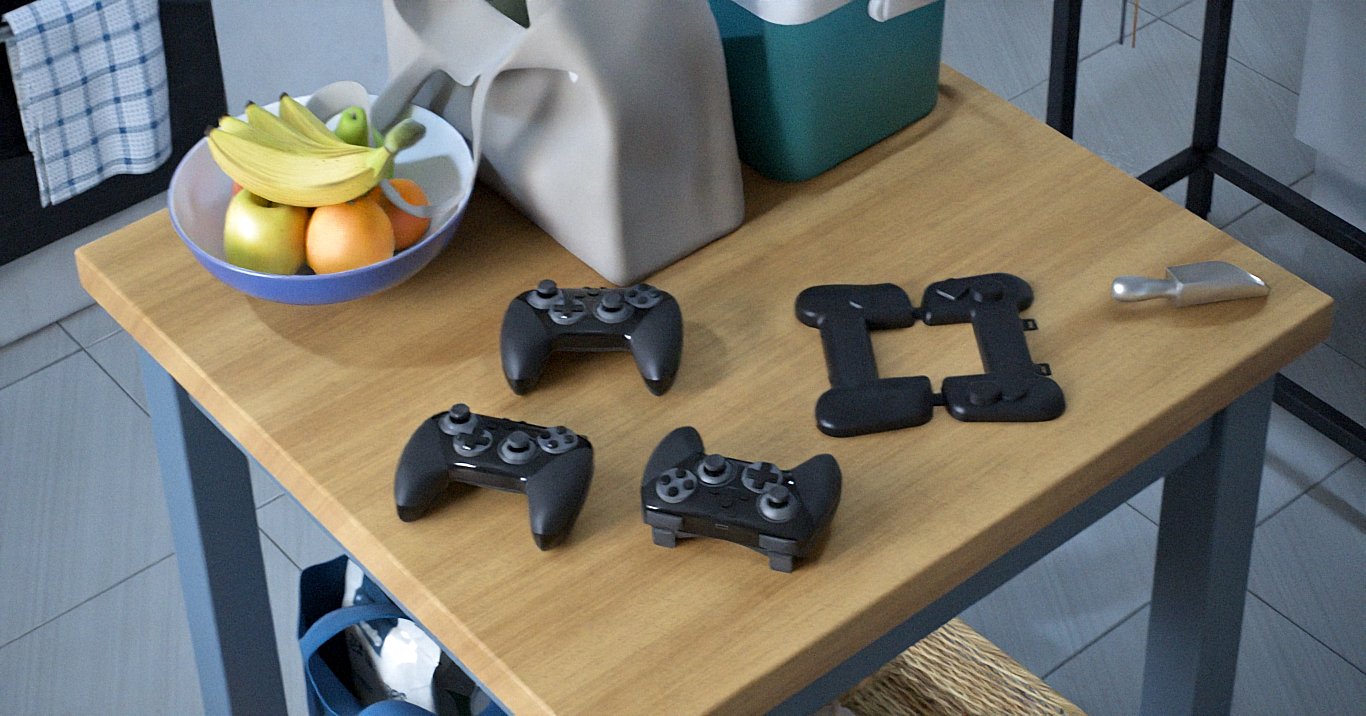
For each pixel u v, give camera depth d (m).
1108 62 4.200
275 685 2.577
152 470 3.476
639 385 2.128
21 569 3.331
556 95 2.243
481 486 2.001
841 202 2.321
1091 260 2.244
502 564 1.965
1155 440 2.094
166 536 3.373
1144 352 2.144
